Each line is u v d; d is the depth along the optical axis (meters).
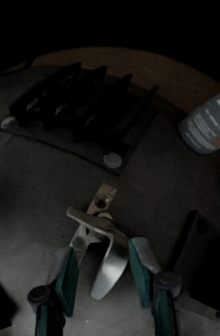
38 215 0.157
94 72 0.092
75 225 0.164
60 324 0.092
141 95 0.158
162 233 0.182
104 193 0.161
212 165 0.190
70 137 0.147
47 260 0.163
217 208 0.197
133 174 0.170
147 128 0.161
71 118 0.124
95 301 0.176
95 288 0.153
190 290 0.187
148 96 0.107
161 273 0.085
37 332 0.065
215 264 0.166
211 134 0.126
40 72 0.117
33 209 0.155
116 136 0.116
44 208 0.157
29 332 0.166
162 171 0.175
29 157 0.147
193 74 0.075
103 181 0.165
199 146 0.162
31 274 0.161
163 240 0.183
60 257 0.112
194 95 0.137
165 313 0.065
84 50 0.074
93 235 0.159
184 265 0.181
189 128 0.148
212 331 0.222
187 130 0.154
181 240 0.188
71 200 0.161
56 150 0.152
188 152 0.180
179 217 0.185
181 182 0.181
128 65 0.121
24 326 0.164
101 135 0.138
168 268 0.188
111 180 0.166
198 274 0.187
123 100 0.129
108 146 0.137
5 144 0.138
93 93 0.122
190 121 0.139
